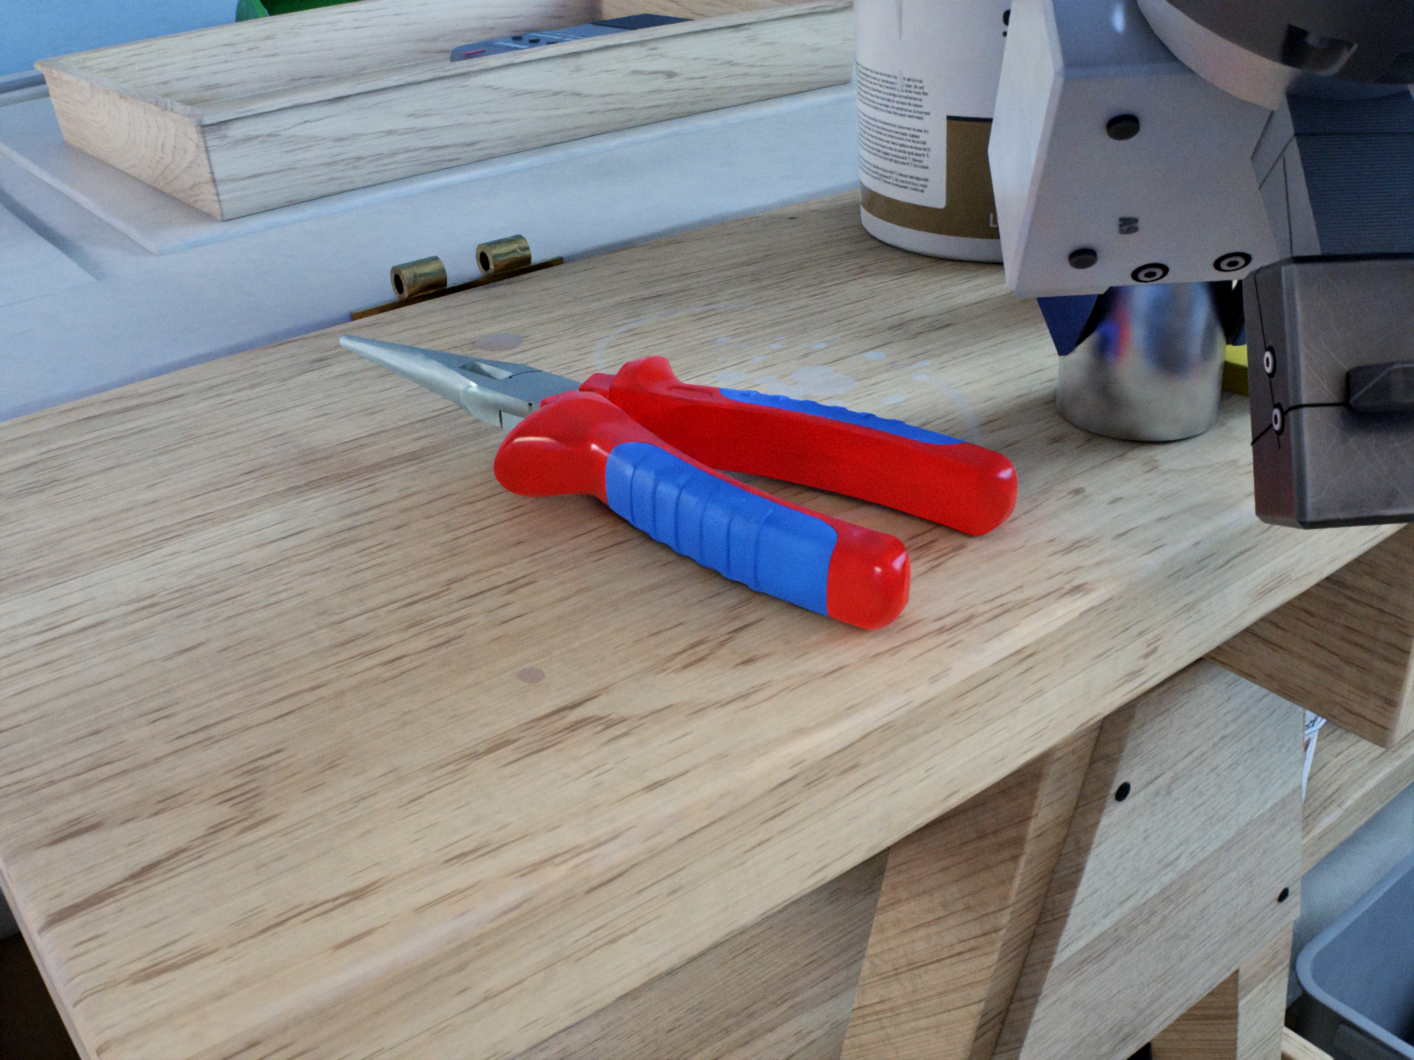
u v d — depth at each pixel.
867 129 0.519
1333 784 0.944
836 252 0.525
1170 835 0.545
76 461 0.395
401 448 0.391
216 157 0.615
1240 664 0.489
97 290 0.546
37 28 1.093
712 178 0.639
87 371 0.467
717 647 0.296
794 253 0.526
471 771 0.263
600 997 0.254
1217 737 0.539
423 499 0.363
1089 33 0.244
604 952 0.250
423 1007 0.229
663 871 0.252
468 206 0.619
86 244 0.629
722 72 0.768
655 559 0.330
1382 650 0.439
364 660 0.298
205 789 0.261
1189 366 0.361
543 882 0.237
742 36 0.766
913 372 0.421
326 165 0.650
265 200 0.638
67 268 0.576
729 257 0.526
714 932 0.267
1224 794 0.562
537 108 0.707
